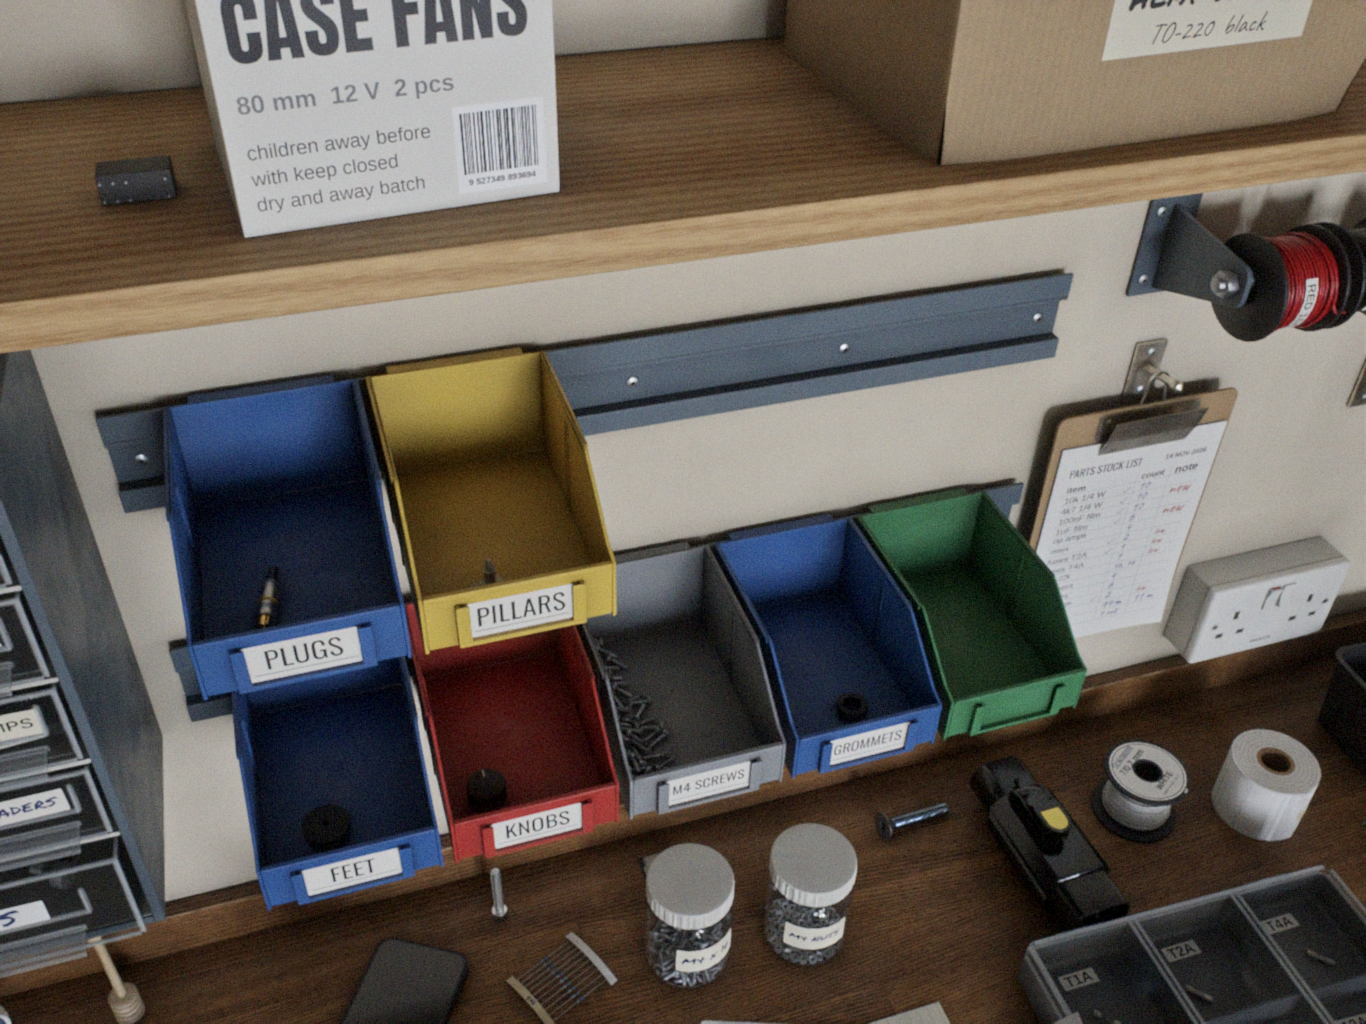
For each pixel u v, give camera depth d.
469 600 0.653
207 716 0.853
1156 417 0.941
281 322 0.714
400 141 0.496
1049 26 0.538
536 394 0.779
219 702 0.849
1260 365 0.997
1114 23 0.547
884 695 0.891
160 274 0.470
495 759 0.837
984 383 0.914
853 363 0.860
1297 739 1.181
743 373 0.835
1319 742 1.179
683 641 0.929
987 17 0.525
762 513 0.921
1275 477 1.089
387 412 0.753
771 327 0.810
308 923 1.004
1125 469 0.984
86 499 0.741
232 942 0.990
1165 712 1.204
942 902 1.032
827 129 0.597
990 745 1.167
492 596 0.656
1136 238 0.878
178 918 0.958
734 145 0.580
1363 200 0.925
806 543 0.933
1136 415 0.954
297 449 0.749
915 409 0.908
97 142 0.566
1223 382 0.995
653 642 0.927
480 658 0.898
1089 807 1.113
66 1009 0.942
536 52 0.496
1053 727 1.183
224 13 0.445
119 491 0.732
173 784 0.897
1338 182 0.907
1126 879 1.054
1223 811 1.101
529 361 0.763
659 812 0.805
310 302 0.487
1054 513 0.989
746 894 1.034
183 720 0.865
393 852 0.750
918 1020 0.949
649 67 0.660
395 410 0.754
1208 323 0.950
